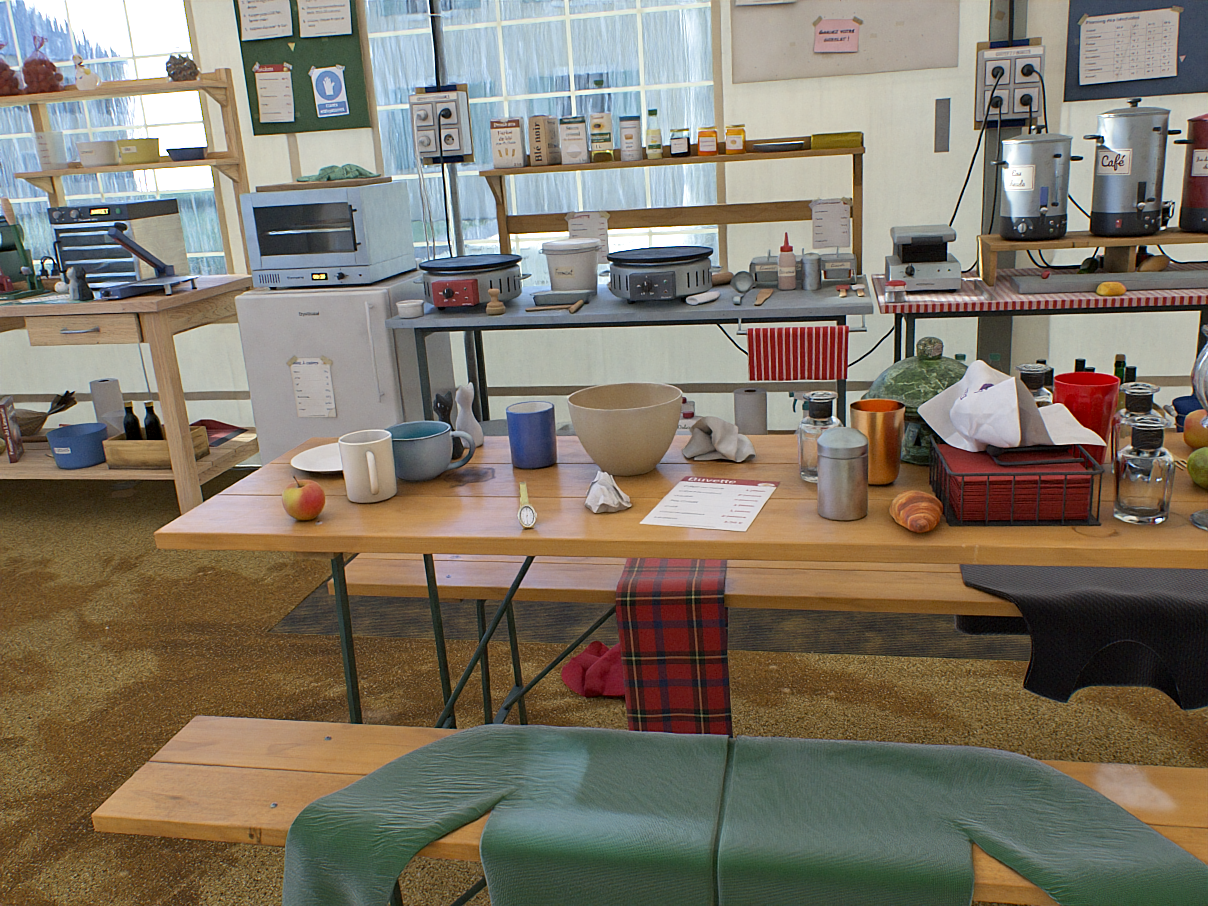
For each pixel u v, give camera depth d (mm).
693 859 1206
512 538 1410
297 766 1452
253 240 3589
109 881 1968
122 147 3985
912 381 1543
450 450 1680
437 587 2028
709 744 1422
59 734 2498
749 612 2895
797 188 3824
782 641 2721
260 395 3665
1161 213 3208
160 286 3840
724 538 1358
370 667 2726
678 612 1910
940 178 3709
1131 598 1754
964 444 1464
